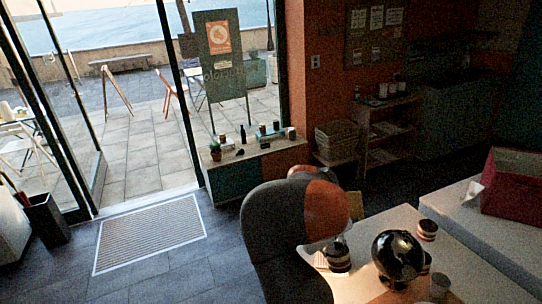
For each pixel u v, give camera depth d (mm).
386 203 2748
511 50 3048
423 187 2917
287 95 3181
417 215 1553
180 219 2766
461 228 1470
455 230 1513
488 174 1507
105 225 2776
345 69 2846
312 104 2886
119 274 2261
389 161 3176
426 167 3224
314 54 2669
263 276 545
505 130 3245
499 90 3185
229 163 2710
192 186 3240
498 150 1590
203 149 3000
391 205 2718
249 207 568
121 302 2046
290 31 2772
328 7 2537
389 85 2954
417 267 1067
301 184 561
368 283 1223
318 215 524
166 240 2538
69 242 2615
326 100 2933
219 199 2831
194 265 2281
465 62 3349
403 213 1575
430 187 2909
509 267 1292
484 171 1619
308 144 3074
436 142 3120
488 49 3245
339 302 1159
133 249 2475
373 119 3298
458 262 1279
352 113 3012
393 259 1076
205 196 3064
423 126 3079
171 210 2897
